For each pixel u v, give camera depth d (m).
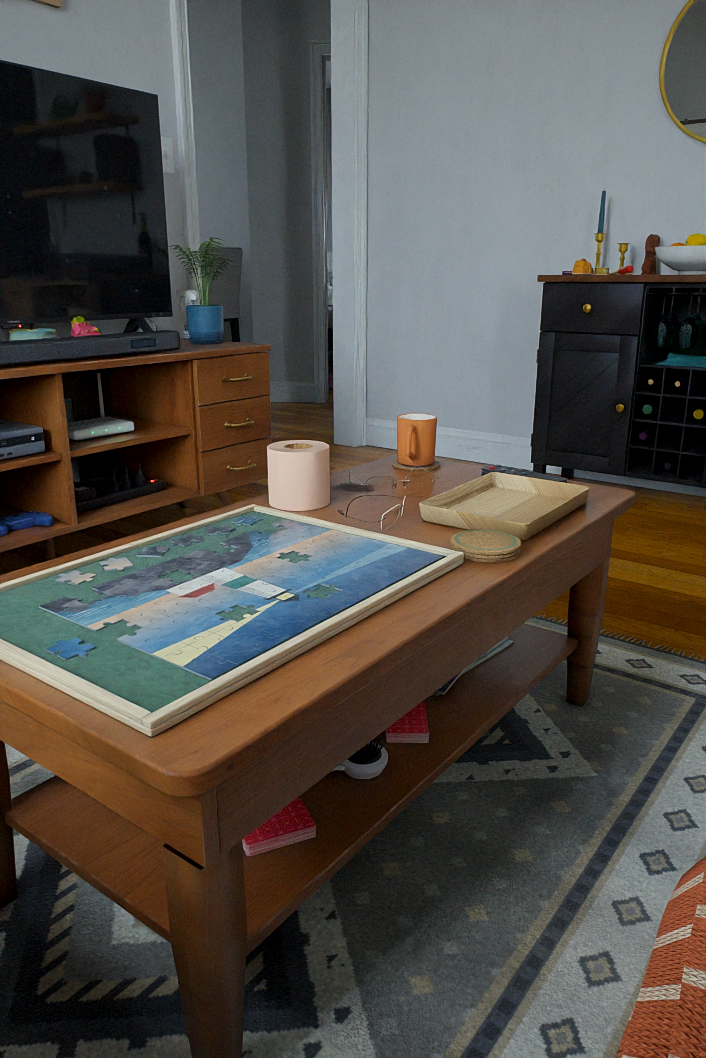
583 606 1.481
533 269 3.249
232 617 0.888
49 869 1.122
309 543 1.128
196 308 2.550
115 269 2.362
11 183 2.065
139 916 0.868
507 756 1.387
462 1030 0.884
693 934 0.454
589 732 1.462
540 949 0.990
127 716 0.687
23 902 1.063
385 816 1.016
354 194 3.586
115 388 2.603
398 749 1.158
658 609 2.019
